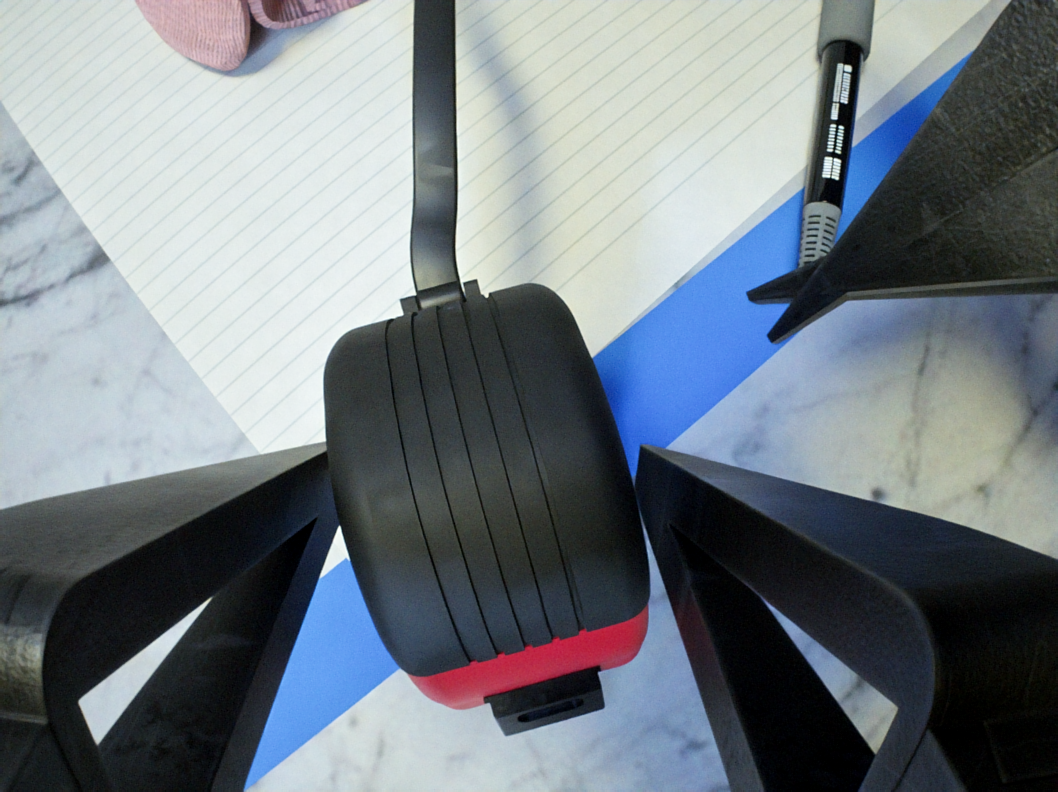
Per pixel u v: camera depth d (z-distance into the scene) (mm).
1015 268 85
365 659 216
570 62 252
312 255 237
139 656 214
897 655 54
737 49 255
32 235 237
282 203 240
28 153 242
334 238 238
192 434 226
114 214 238
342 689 214
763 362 235
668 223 242
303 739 211
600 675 217
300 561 100
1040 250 83
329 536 113
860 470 230
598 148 246
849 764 79
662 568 113
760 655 92
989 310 241
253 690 84
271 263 236
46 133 243
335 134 245
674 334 236
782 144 249
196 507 72
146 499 73
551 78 251
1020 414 235
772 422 232
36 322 231
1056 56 76
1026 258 84
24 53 249
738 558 85
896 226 95
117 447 225
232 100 246
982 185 86
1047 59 77
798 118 251
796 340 237
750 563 81
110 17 252
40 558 52
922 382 236
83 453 224
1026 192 82
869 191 247
